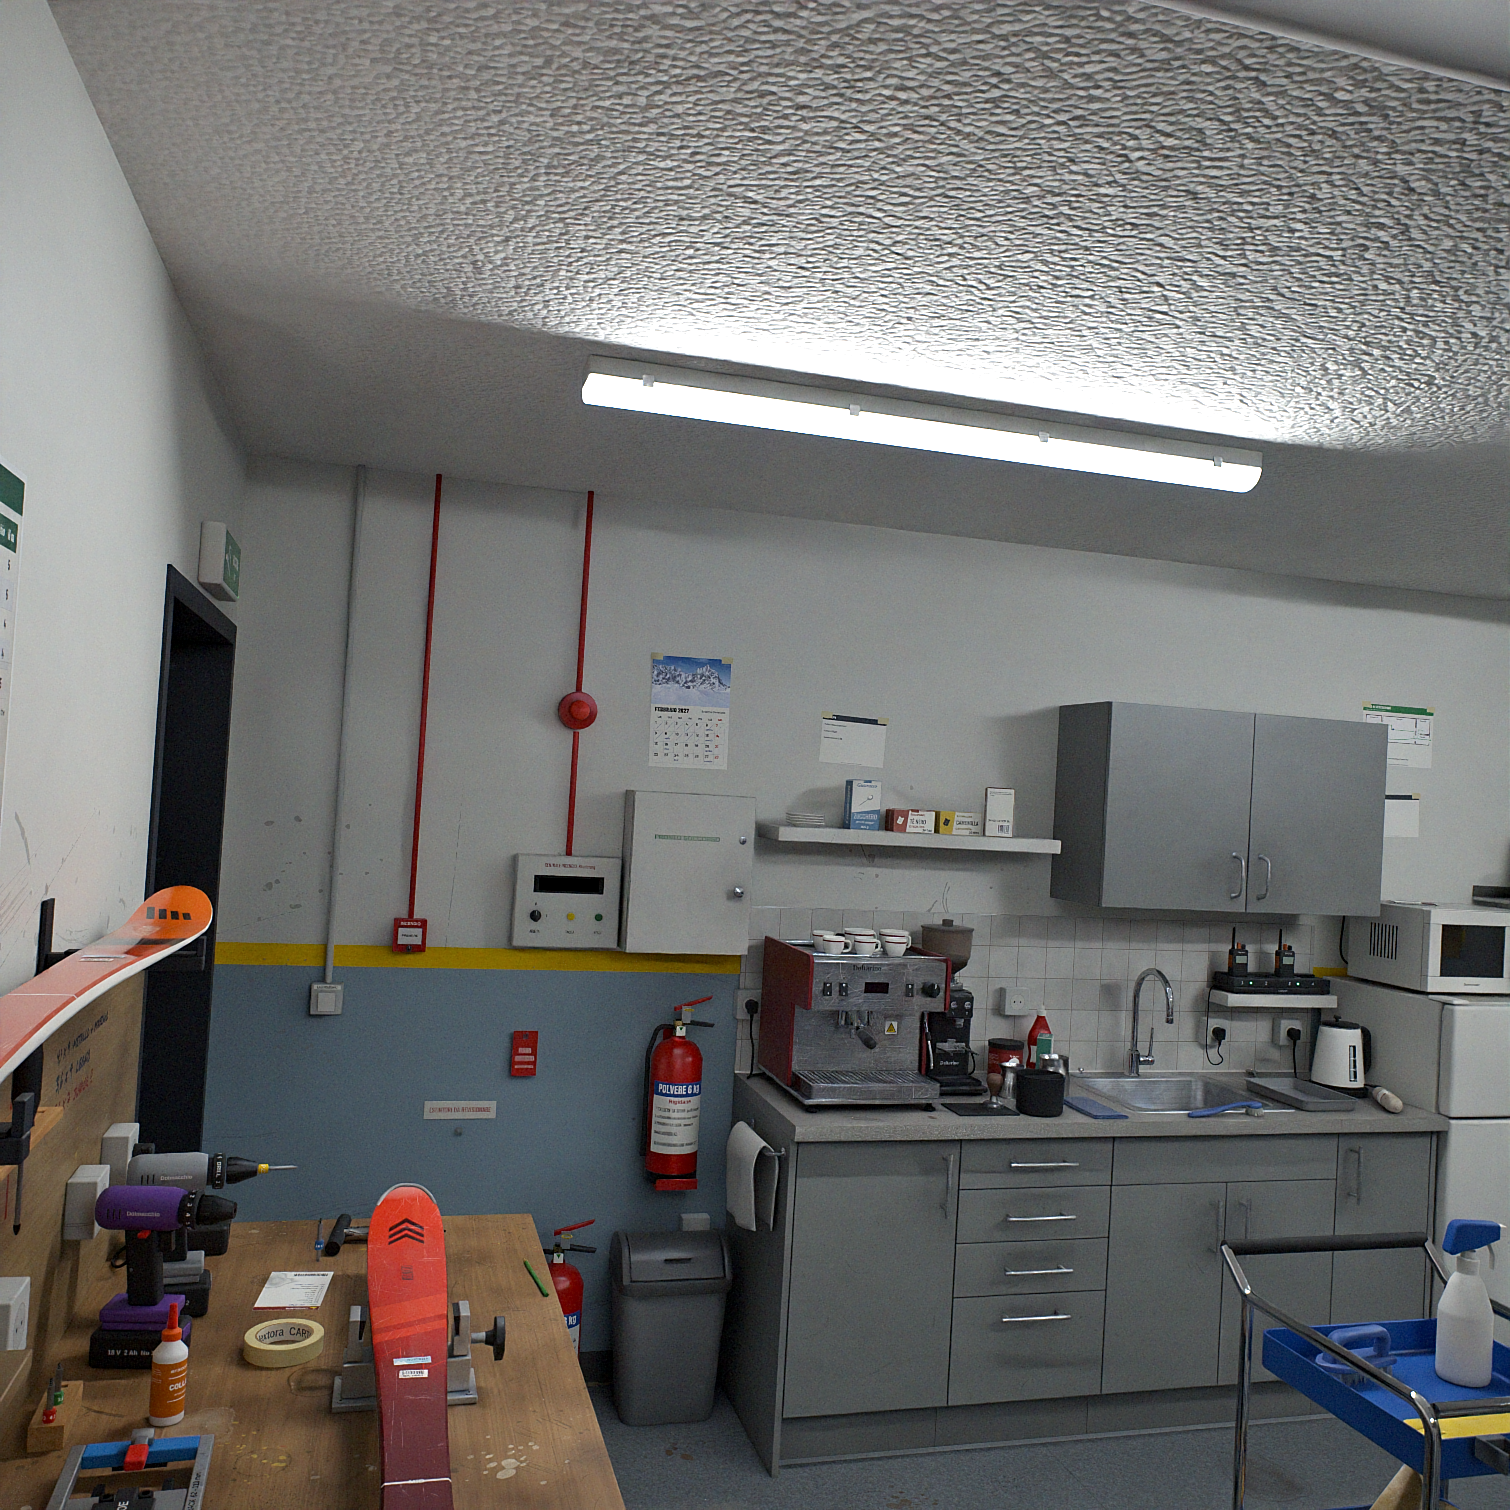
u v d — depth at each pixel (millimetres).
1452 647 4654
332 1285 2162
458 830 3722
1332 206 1789
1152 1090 4174
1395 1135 3873
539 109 1652
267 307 2426
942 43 1458
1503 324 2168
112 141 1804
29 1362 1166
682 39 1479
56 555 1670
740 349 2507
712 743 3922
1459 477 3118
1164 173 1724
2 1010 1199
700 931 3753
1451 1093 3900
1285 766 4086
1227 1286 3715
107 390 1891
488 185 1873
